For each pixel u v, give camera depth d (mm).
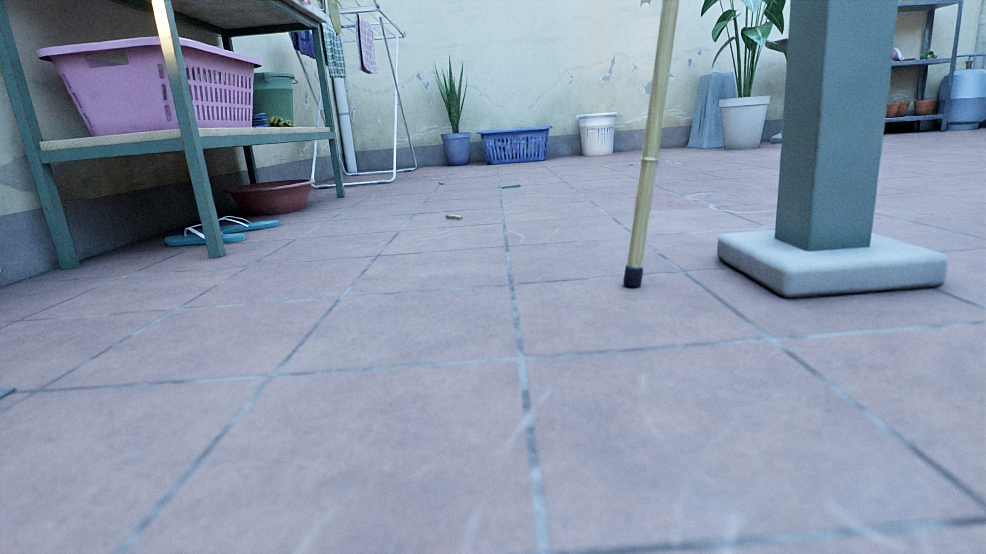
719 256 938
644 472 403
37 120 1329
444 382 574
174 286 1074
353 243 1365
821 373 528
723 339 625
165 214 1836
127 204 1647
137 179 1702
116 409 568
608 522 356
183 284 1084
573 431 465
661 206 1551
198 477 439
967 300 680
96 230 1509
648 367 571
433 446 459
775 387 509
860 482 372
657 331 663
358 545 353
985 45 3852
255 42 2658
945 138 3181
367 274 1047
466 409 515
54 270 1333
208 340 754
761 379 526
